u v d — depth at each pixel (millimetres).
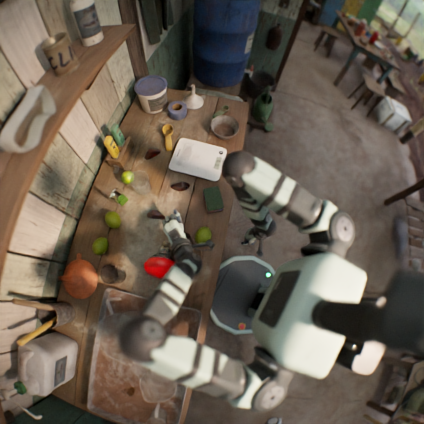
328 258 426
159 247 793
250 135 1975
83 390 580
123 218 816
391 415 809
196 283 761
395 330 135
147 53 997
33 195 530
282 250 1649
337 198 1835
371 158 2040
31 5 240
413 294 133
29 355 407
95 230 793
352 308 281
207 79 1559
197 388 330
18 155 335
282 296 465
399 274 163
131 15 694
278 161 1906
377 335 153
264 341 430
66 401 546
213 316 1242
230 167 490
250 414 1210
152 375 635
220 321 1233
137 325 325
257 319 529
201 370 322
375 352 334
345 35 3092
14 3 184
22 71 343
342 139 2077
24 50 314
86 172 805
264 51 1754
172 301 422
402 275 159
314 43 2699
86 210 815
